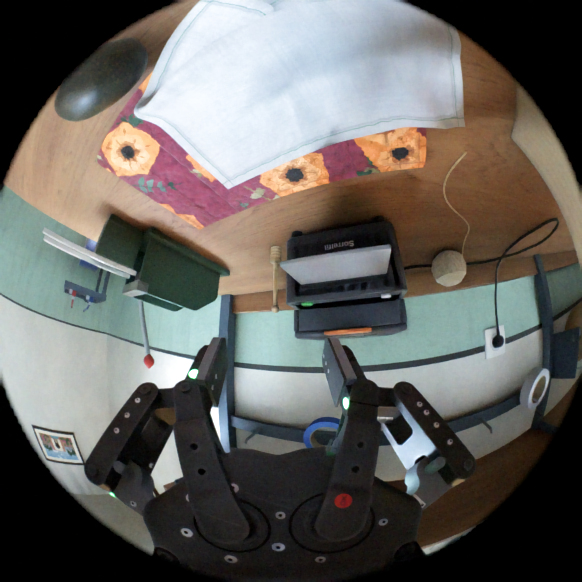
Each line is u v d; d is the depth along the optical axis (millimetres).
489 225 196
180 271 300
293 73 66
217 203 205
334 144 133
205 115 97
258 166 157
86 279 1037
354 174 164
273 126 116
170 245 275
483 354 303
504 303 303
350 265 189
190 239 284
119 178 135
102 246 174
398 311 223
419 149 119
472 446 209
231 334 580
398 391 65
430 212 207
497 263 281
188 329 712
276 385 510
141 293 234
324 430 418
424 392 352
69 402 550
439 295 408
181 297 297
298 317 277
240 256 351
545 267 194
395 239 220
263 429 441
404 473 276
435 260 309
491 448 159
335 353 94
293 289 251
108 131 75
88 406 737
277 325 566
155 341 794
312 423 357
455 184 148
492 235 219
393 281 204
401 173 157
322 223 255
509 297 296
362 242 233
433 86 54
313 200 212
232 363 558
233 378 547
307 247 262
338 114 103
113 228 191
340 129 116
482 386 274
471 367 311
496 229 199
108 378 1023
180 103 77
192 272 327
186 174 155
